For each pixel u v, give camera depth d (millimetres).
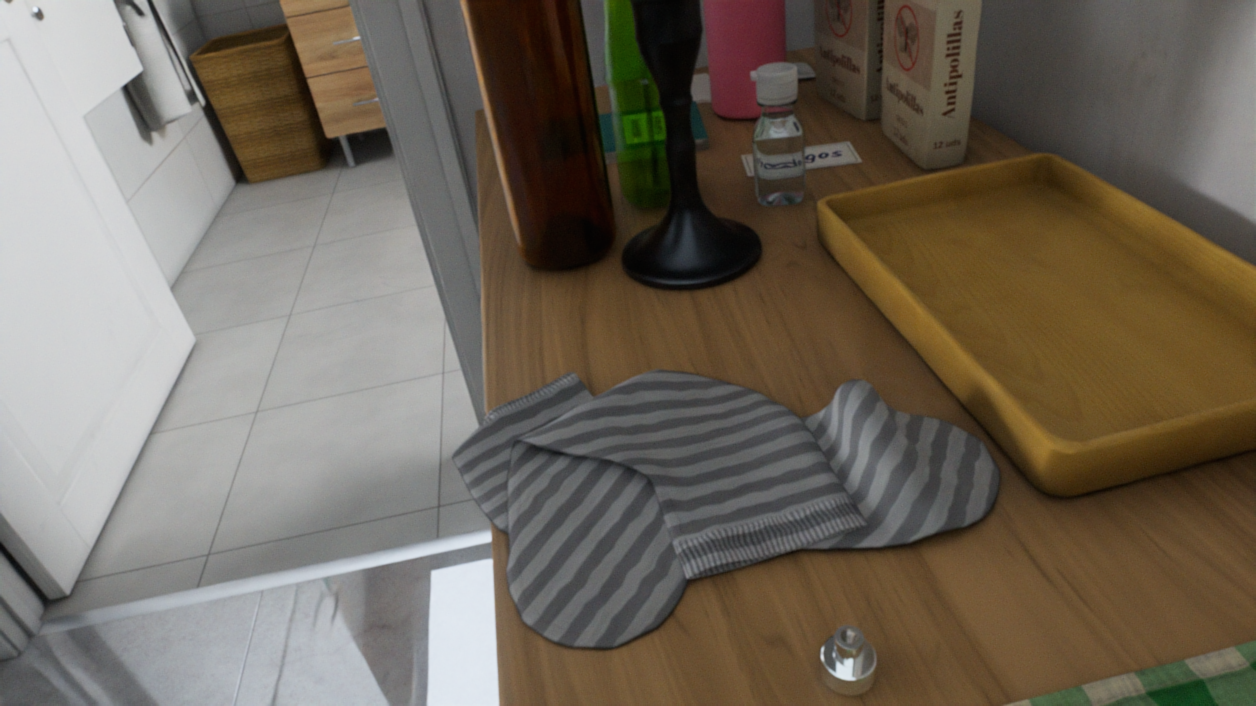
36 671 1336
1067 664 270
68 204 1720
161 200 2569
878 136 665
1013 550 311
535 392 428
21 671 1340
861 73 676
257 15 3200
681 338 464
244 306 2339
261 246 2683
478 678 1213
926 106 573
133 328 1888
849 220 528
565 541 344
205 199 2916
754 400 403
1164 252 444
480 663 1234
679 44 447
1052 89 584
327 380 1950
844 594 307
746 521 336
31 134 1633
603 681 291
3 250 1478
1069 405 364
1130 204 462
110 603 1444
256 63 2960
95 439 1656
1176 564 294
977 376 358
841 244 487
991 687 267
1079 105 558
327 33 2856
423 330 2078
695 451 376
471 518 1495
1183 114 468
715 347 452
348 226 2712
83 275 1725
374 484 1612
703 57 993
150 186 2513
